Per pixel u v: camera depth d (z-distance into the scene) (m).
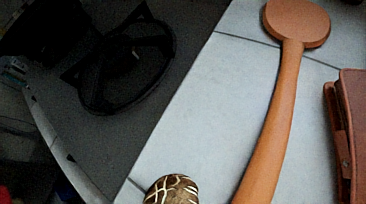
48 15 0.250
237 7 0.193
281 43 0.151
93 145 0.210
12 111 0.590
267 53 0.151
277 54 0.147
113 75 0.259
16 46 0.237
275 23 0.151
